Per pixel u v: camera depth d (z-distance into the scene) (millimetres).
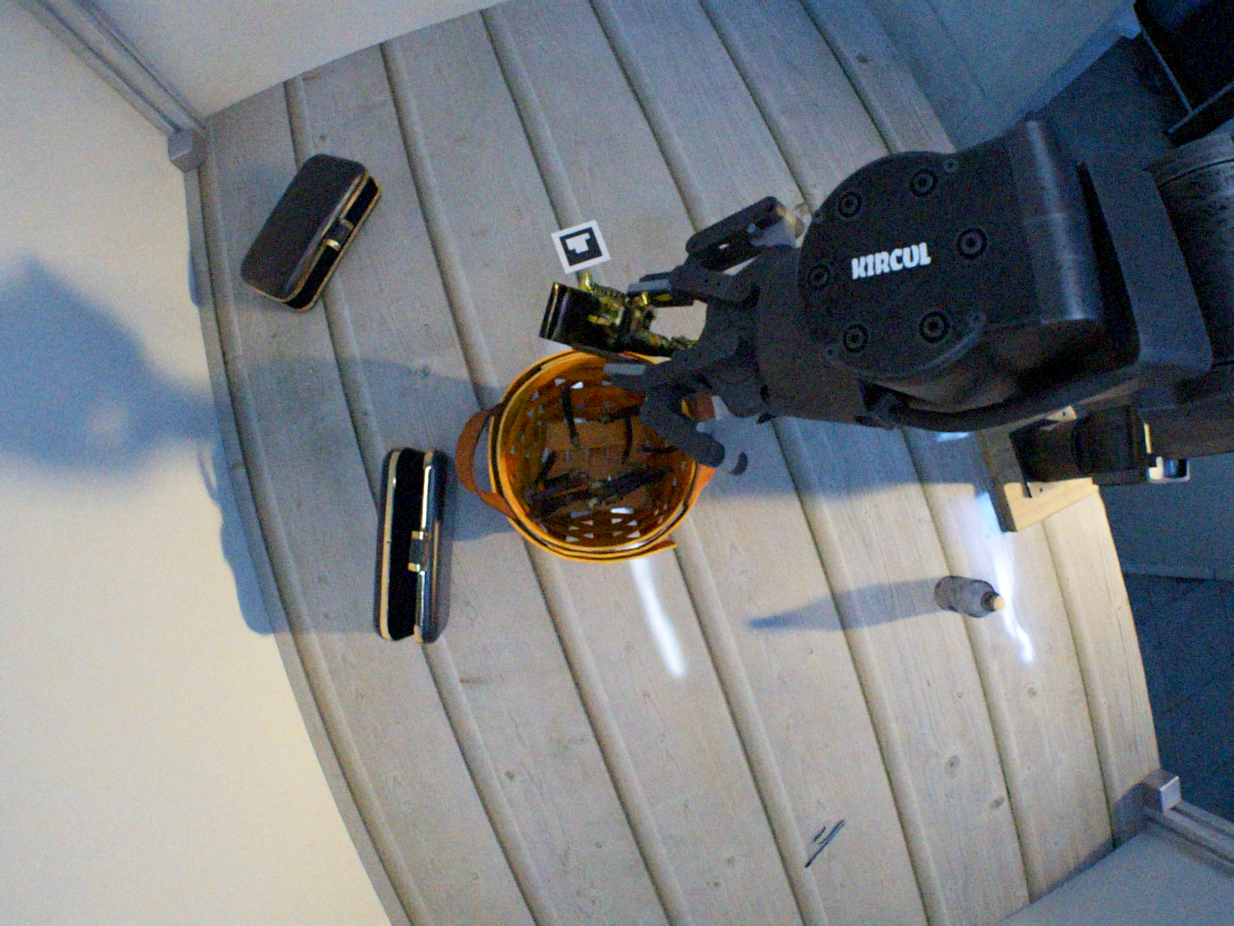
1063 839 576
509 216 654
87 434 407
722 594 610
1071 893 547
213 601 513
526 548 612
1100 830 577
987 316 116
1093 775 586
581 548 498
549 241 651
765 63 686
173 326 576
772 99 679
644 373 314
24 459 333
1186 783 1350
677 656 602
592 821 579
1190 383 123
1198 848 483
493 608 605
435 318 639
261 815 452
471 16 690
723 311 282
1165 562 1206
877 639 606
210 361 631
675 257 651
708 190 662
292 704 579
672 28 691
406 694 592
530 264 648
